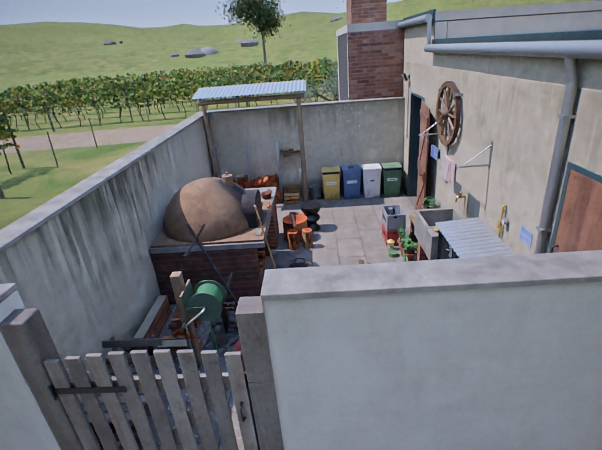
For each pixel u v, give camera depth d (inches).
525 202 136.07
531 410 85.79
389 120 311.50
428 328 76.40
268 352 78.68
